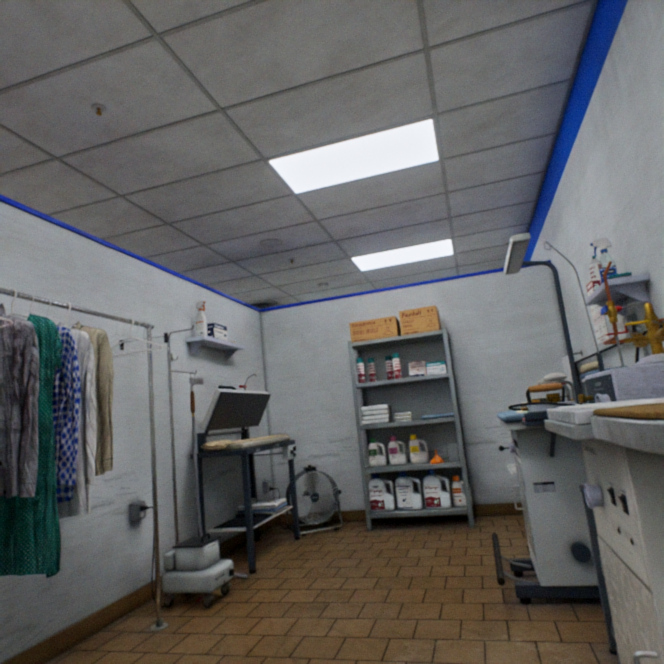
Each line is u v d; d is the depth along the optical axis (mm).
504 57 2693
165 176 3573
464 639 2082
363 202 4340
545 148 3719
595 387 1678
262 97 2816
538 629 2105
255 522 3617
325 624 2377
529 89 2992
